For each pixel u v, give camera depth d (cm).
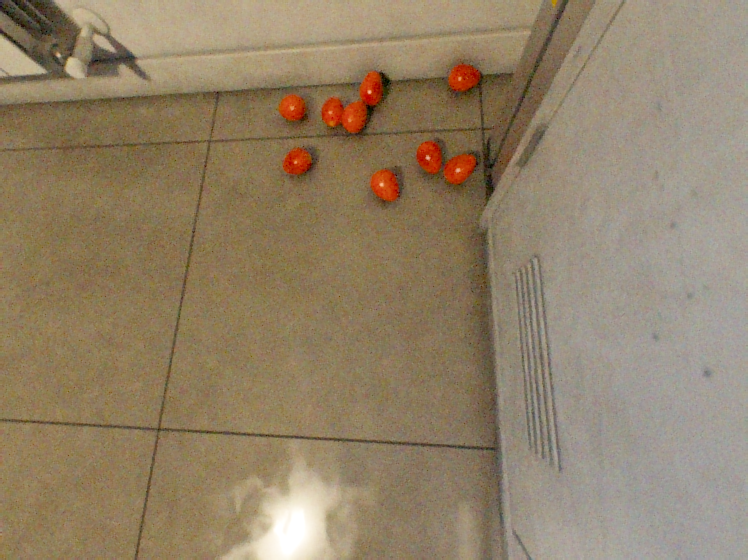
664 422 15.9
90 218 69.9
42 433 59.2
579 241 23.8
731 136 12.6
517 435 37.3
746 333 12.0
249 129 71.4
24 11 55.9
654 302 16.5
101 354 61.8
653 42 16.6
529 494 33.6
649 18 16.9
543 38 36.5
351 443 53.4
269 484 53.1
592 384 22.1
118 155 73.4
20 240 70.4
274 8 57.5
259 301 61.2
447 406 53.2
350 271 60.8
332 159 67.3
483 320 56.1
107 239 68.2
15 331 65.0
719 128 13.1
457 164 58.3
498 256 45.3
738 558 12.3
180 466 55.3
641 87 17.5
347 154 67.2
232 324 60.6
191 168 70.5
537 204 31.6
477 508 49.3
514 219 38.5
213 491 53.7
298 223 64.4
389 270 60.1
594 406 21.9
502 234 43.4
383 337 57.1
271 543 51.0
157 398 58.6
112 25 61.4
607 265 20.5
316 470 52.9
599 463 21.3
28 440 59.2
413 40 61.5
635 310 17.9
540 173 30.9
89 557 53.2
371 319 58.1
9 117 79.9
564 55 31.5
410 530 49.5
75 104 78.7
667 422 15.7
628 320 18.5
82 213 70.5
